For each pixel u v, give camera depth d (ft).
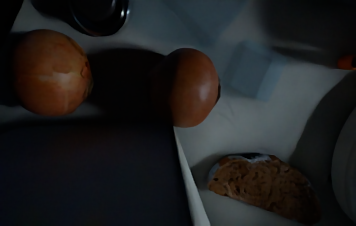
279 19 0.757
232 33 0.753
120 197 0.334
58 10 0.686
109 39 0.720
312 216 0.911
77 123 0.776
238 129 0.840
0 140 0.614
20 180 0.391
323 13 0.767
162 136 0.622
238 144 0.855
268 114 0.837
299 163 0.902
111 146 0.551
